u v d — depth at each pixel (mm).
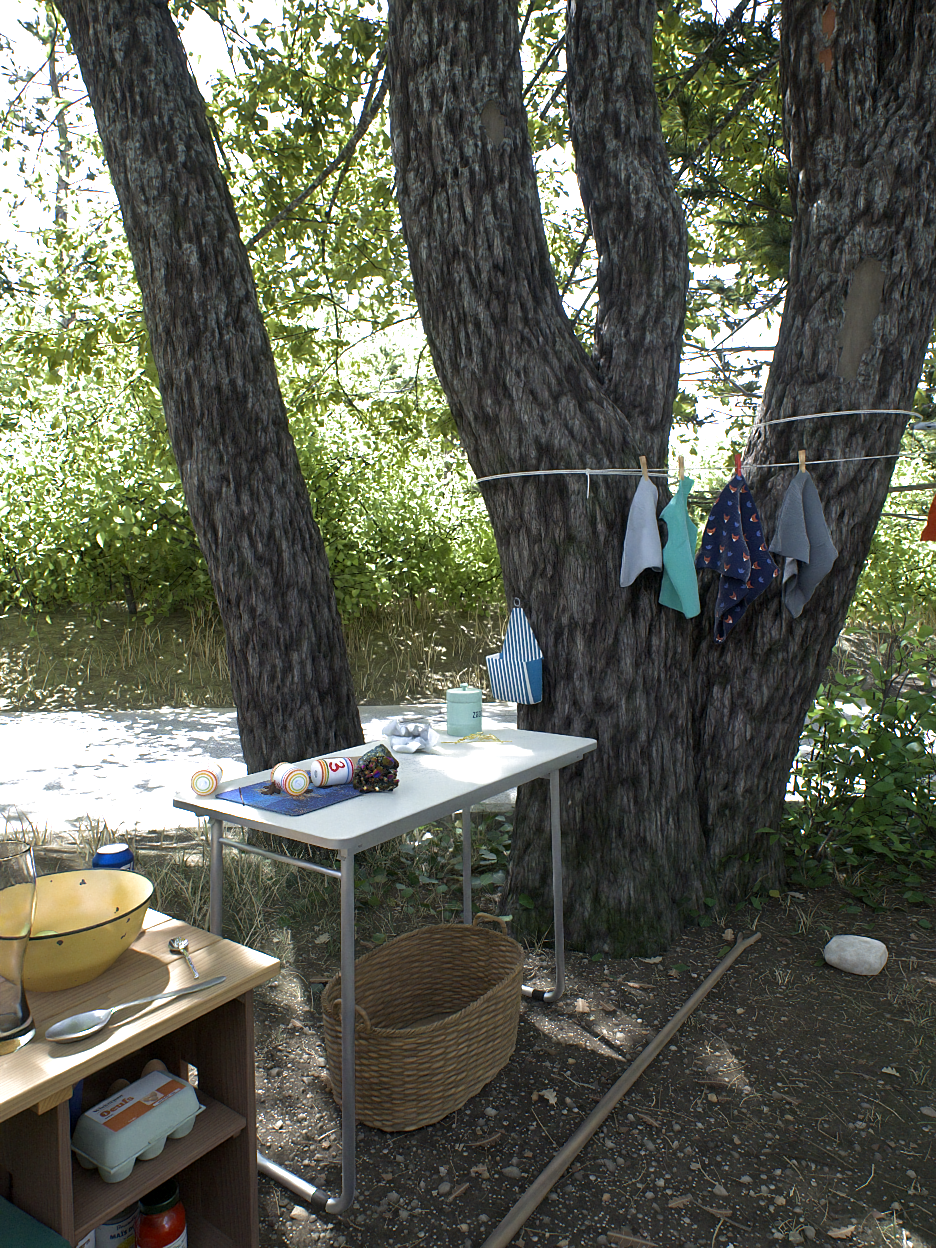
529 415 2403
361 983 1850
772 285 5766
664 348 2533
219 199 2941
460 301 2476
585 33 2593
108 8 2840
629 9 2596
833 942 2252
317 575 2969
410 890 2561
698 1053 1863
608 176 2558
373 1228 1376
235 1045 1249
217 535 2907
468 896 2184
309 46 5460
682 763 2541
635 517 2323
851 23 2523
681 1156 1534
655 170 2554
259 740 2935
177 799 1505
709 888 2579
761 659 2623
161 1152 1167
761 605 2627
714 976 2153
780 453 2660
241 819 1401
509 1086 1748
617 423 2438
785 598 2486
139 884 1269
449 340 2499
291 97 4921
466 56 2418
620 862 2369
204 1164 1314
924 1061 1823
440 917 2584
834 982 2173
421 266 2541
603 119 2561
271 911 2463
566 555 2357
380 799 1495
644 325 2521
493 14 2439
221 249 2916
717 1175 1489
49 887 1273
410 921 2542
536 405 2409
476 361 2461
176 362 2893
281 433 2988
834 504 2599
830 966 2259
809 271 2642
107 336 4348
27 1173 1057
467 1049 1650
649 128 2563
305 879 2734
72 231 4573
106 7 2840
